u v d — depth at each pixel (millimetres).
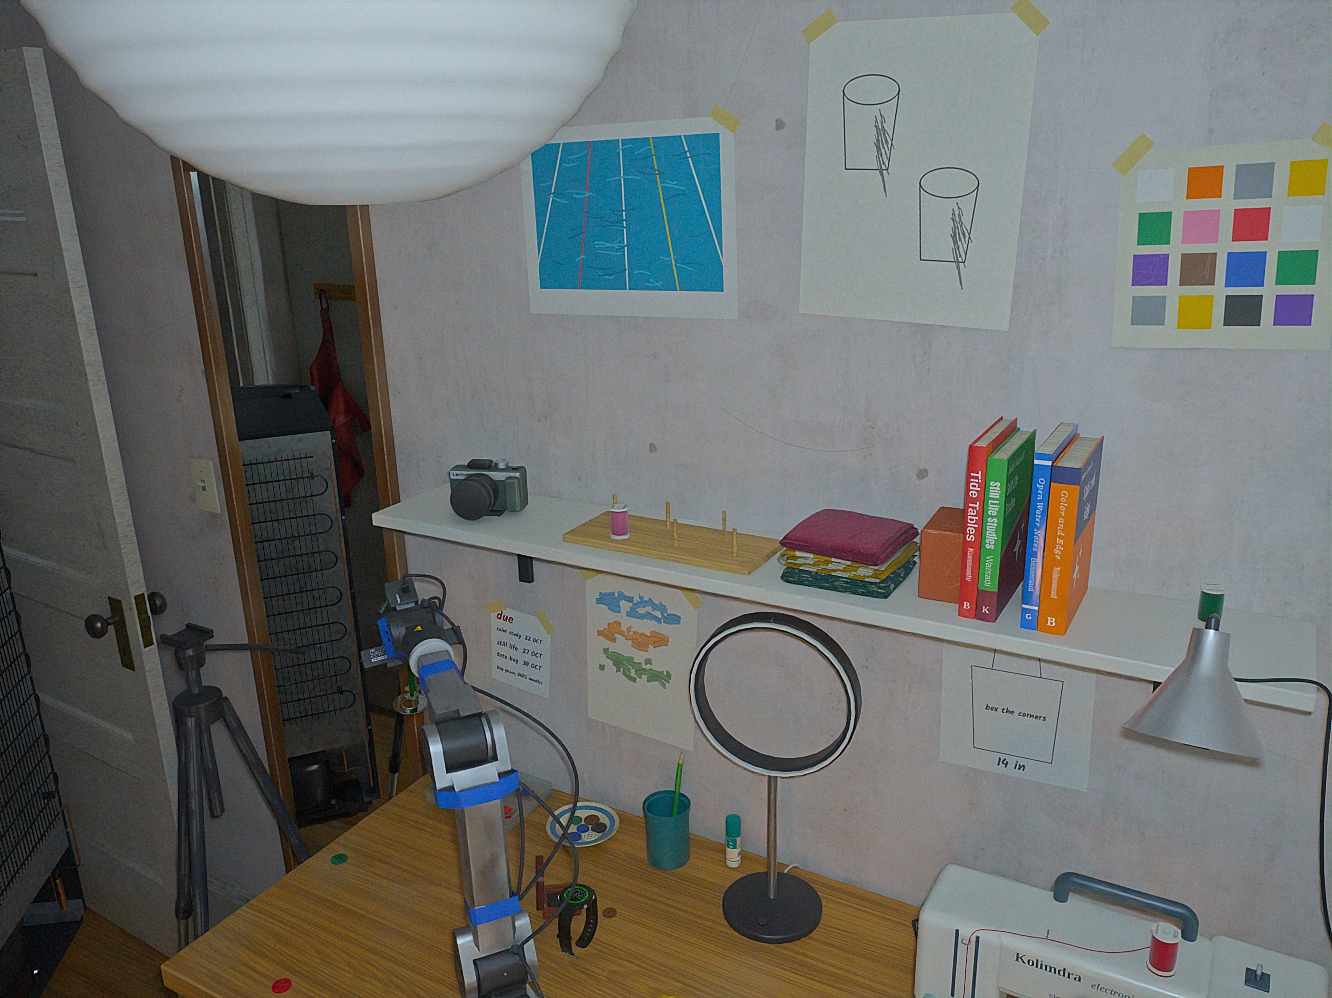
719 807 1774
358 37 536
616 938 1556
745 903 1595
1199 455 1254
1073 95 1213
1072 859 1482
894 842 1621
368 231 1784
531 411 1734
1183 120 1166
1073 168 1234
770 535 1560
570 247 1604
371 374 1851
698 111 1443
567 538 1550
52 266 2015
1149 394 1262
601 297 1600
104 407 2092
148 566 2411
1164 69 1161
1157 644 1196
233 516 2158
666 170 1491
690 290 1524
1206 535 1275
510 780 1273
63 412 2144
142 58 552
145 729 2324
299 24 524
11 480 2366
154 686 2275
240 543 2172
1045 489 1184
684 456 1612
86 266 2211
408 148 605
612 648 1790
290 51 537
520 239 1649
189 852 2069
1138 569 1326
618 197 1541
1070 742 1432
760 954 1518
